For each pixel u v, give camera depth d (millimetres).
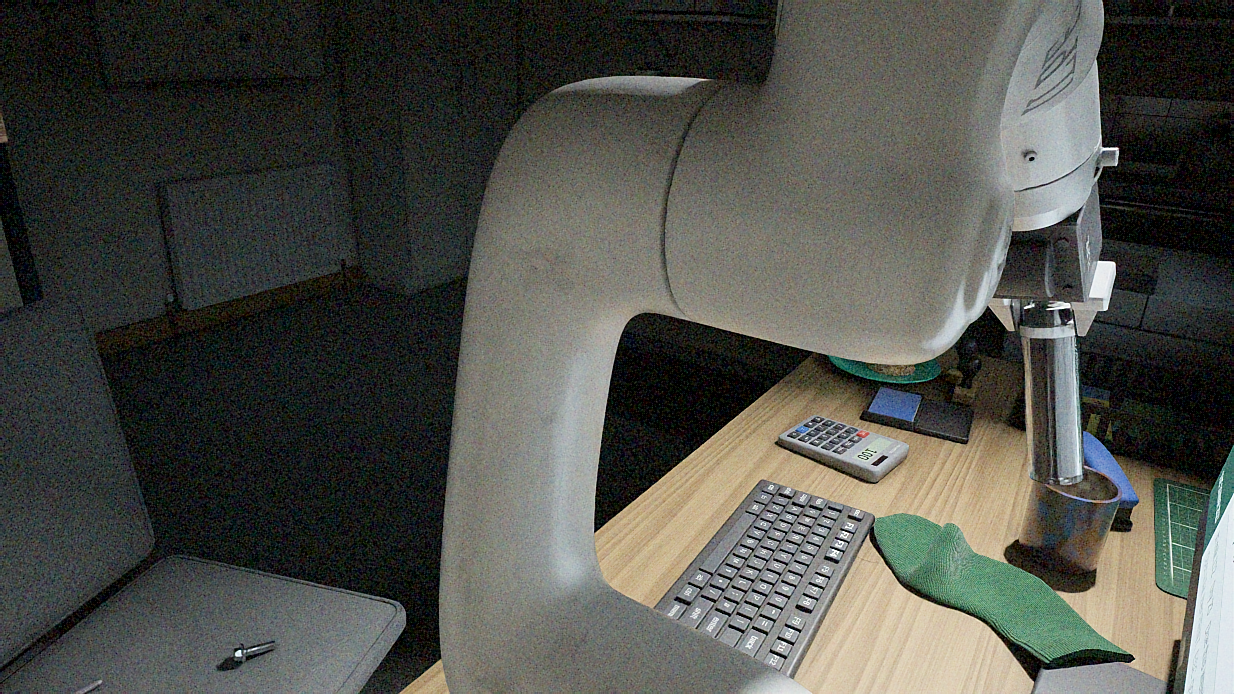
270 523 2082
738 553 793
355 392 2848
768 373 3134
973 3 185
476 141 3953
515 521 291
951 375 1247
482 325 271
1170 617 750
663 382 3007
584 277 257
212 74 3172
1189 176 2377
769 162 209
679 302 243
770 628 693
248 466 2346
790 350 3093
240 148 3359
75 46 2757
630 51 3702
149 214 3108
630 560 809
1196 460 1038
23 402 992
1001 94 200
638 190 230
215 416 2638
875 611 747
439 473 2347
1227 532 541
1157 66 2595
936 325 204
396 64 3457
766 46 3327
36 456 1016
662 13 3468
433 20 3544
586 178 240
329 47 3600
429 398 2822
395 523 2102
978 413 1161
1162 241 2205
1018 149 395
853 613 744
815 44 200
